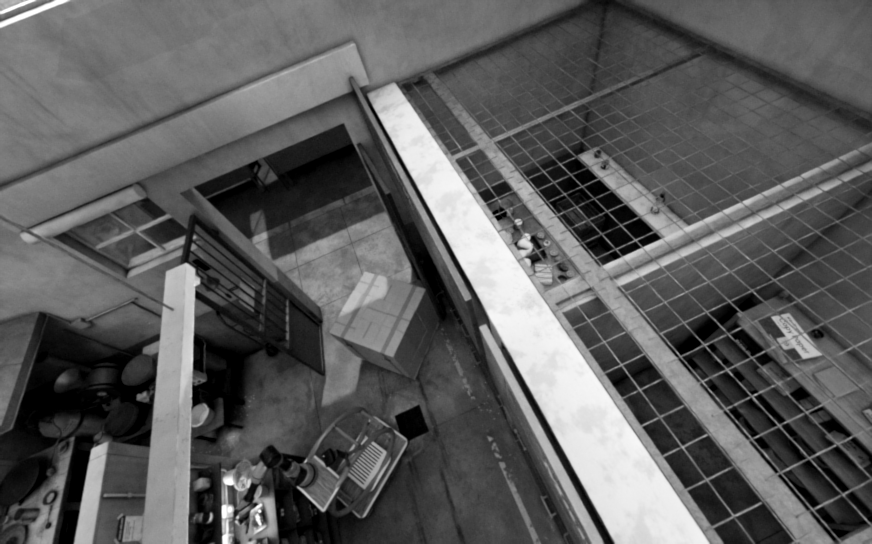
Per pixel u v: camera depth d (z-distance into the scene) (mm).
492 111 3290
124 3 1917
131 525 2098
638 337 1387
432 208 1952
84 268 2987
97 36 1975
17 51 1907
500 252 1706
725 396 2976
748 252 1874
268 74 2412
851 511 2455
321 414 4154
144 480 2290
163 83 2240
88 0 1862
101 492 2022
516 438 3608
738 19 2075
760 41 2019
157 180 2668
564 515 1310
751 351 2706
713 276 1977
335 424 3079
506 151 3726
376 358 3868
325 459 2513
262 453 2392
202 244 3249
